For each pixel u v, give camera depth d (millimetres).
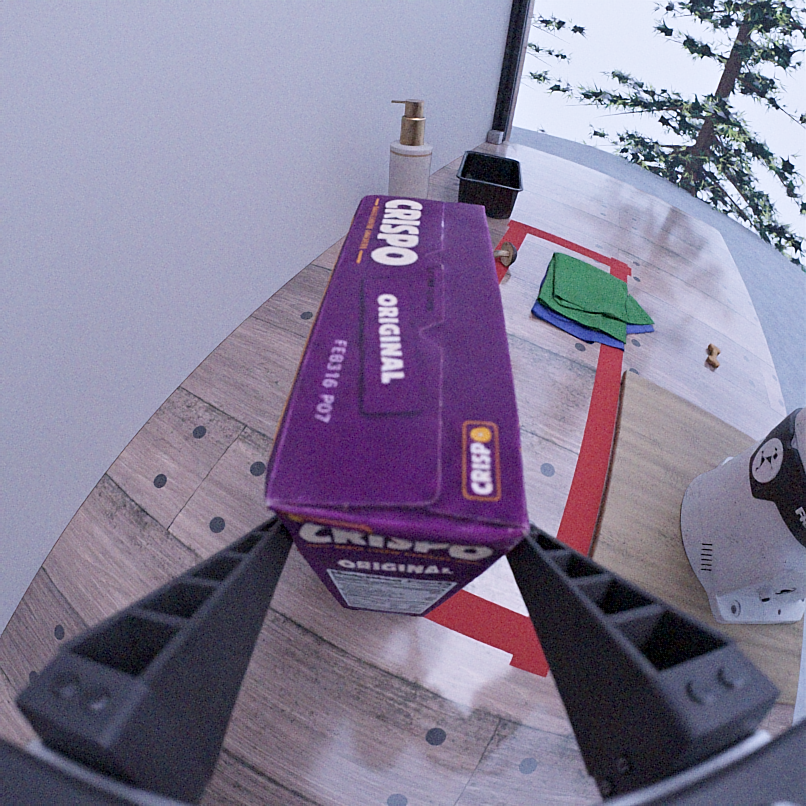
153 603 55
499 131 900
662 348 445
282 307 433
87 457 268
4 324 156
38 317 182
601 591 67
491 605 261
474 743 200
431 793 176
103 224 202
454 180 696
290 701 211
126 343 273
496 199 568
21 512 204
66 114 127
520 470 90
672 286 547
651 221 717
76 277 201
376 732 203
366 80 377
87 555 247
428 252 141
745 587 213
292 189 382
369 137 457
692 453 339
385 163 531
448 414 99
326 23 262
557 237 586
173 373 343
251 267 387
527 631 250
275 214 379
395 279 129
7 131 99
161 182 231
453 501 85
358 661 233
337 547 111
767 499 200
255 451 323
